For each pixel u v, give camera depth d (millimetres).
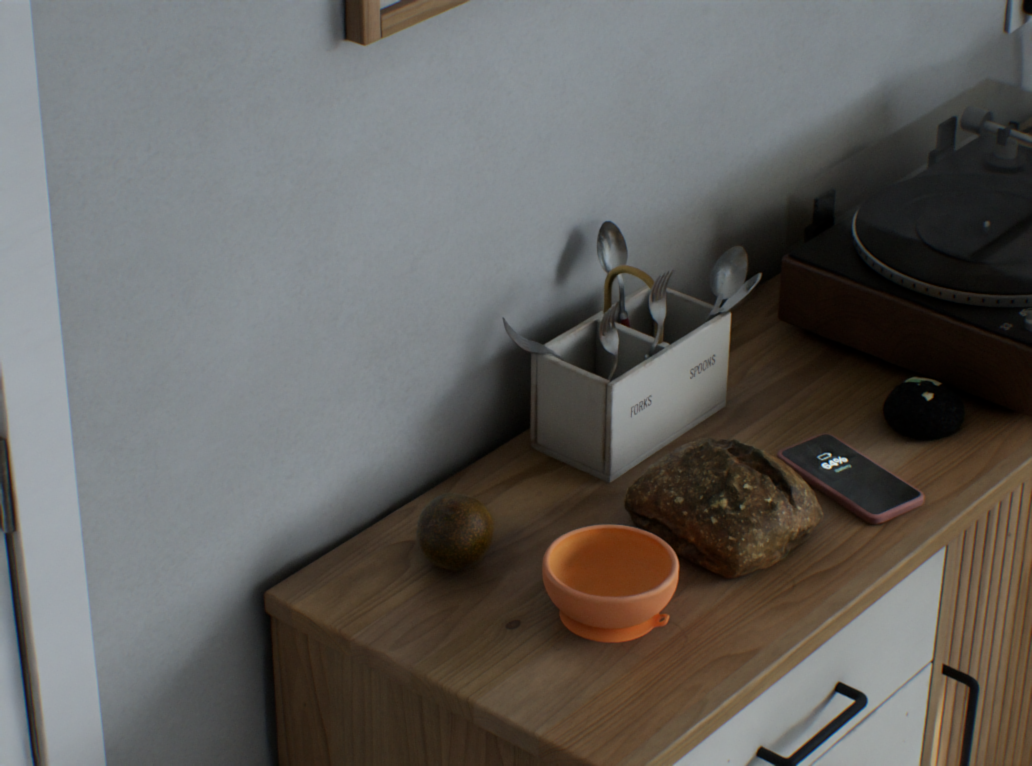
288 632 2389
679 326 2662
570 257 2616
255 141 2176
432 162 2380
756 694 2275
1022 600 2808
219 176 2156
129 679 2290
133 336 2140
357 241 2333
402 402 2473
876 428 2639
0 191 1947
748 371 2739
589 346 2608
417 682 2274
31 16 1926
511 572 2407
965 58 3156
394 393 2458
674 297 2650
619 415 2512
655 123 2655
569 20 2473
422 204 2390
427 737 2311
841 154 2990
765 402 2683
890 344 2712
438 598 2369
